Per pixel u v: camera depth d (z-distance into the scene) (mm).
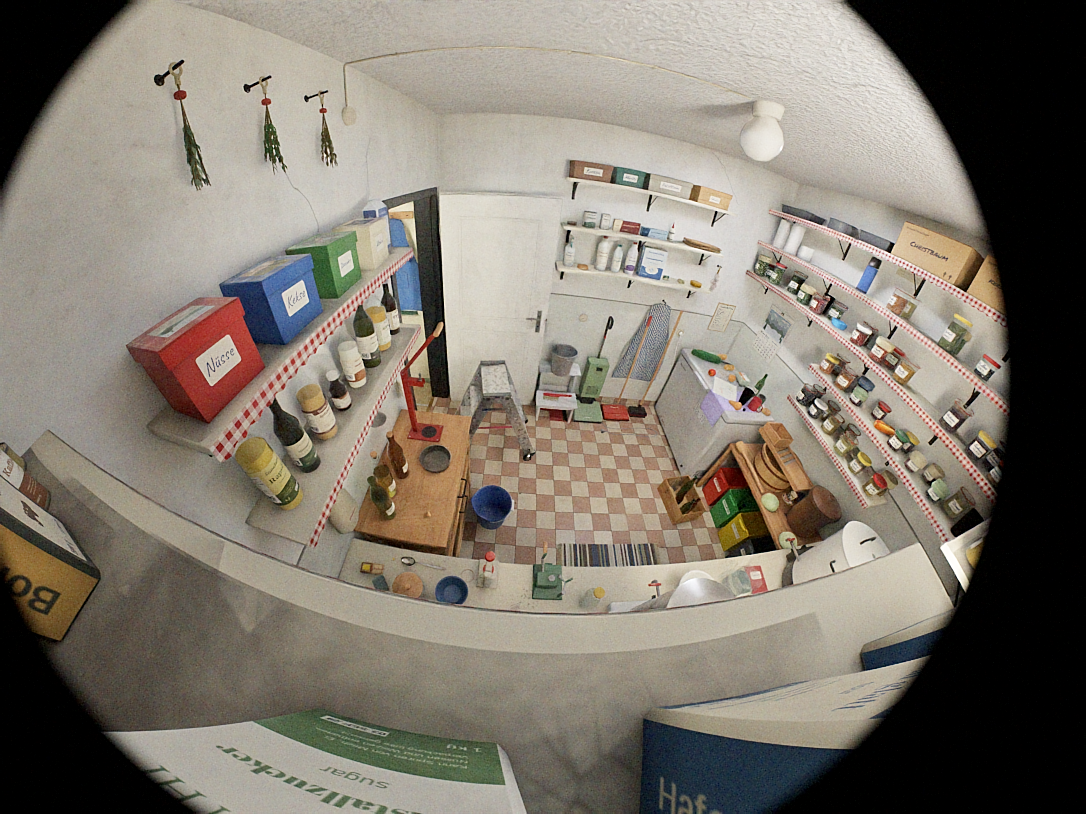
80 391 219
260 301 462
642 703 85
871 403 1018
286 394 735
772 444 1594
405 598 129
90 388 235
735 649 96
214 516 474
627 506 2177
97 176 182
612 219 1975
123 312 279
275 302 479
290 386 751
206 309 349
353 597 125
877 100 217
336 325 647
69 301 191
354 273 760
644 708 83
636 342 2579
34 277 136
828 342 1367
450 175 1900
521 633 117
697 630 108
